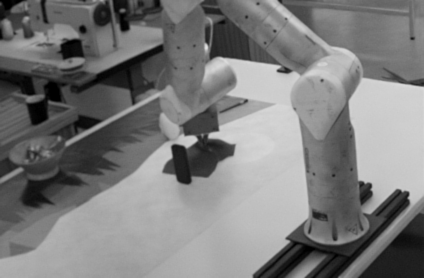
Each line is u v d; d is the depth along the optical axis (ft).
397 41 18.888
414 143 7.757
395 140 7.843
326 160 5.578
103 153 7.866
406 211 6.538
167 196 6.947
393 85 9.262
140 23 12.392
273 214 6.587
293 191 6.951
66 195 7.025
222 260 5.953
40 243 6.224
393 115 8.431
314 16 21.342
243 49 14.834
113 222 6.536
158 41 11.361
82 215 6.662
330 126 5.437
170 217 6.592
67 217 6.634
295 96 5.366
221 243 6.184
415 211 6.760
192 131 7.176
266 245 6.136
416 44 18.605
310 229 5.951
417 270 8.732
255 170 7.362
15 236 6.333
